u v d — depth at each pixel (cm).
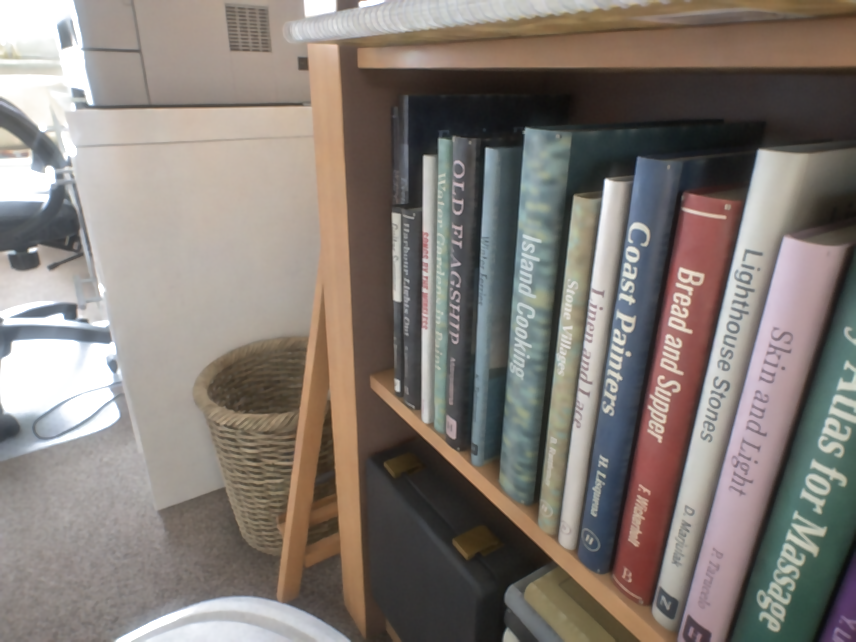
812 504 26.8
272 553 97.9
